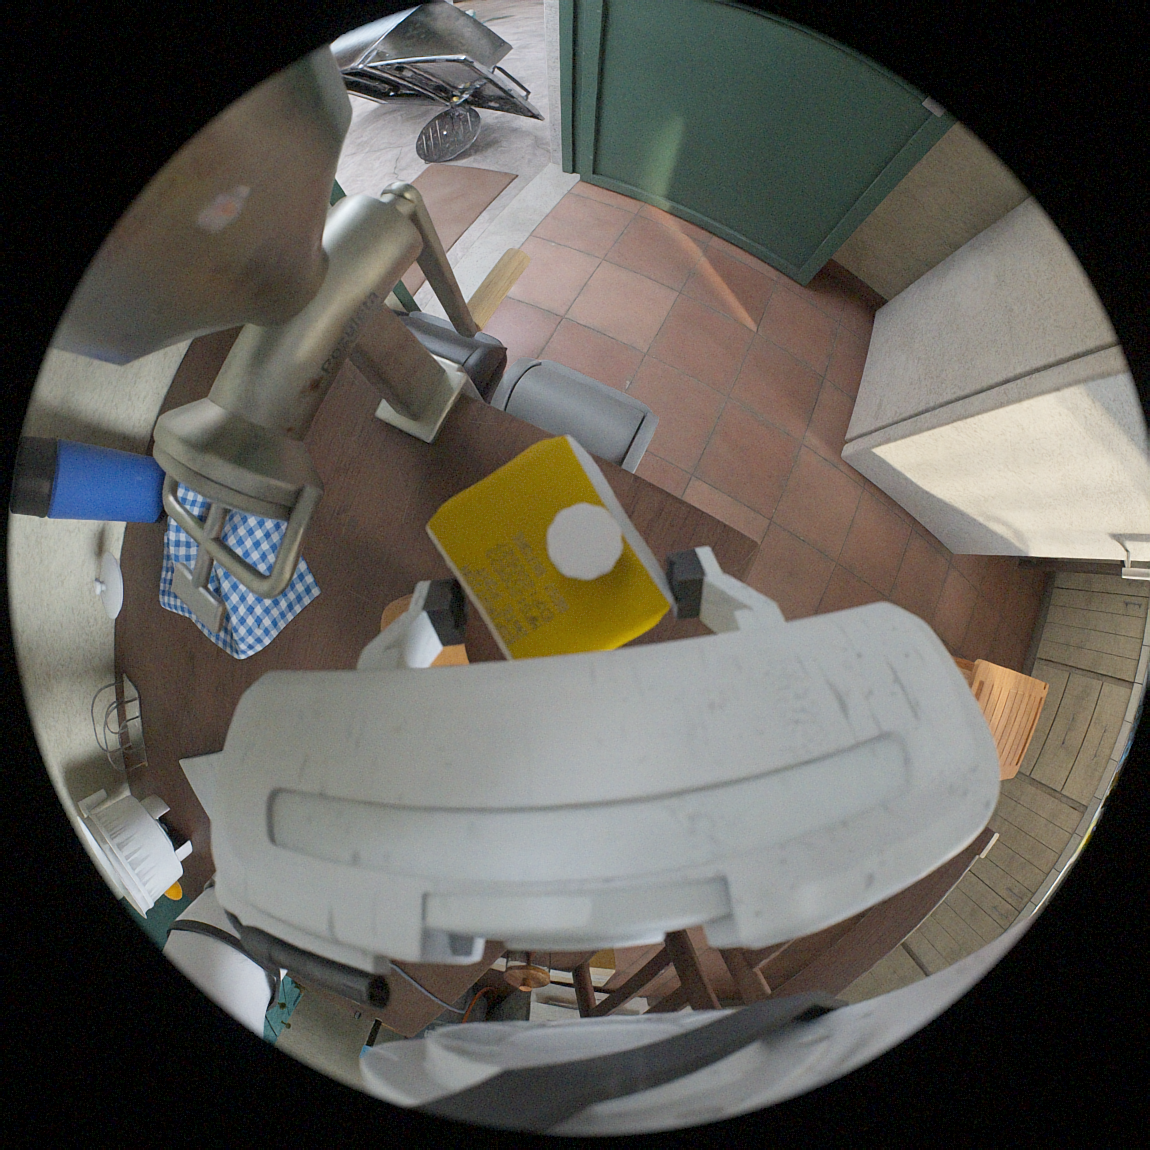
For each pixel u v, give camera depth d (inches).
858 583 42.92
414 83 26.31
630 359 41.75
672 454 42.10
